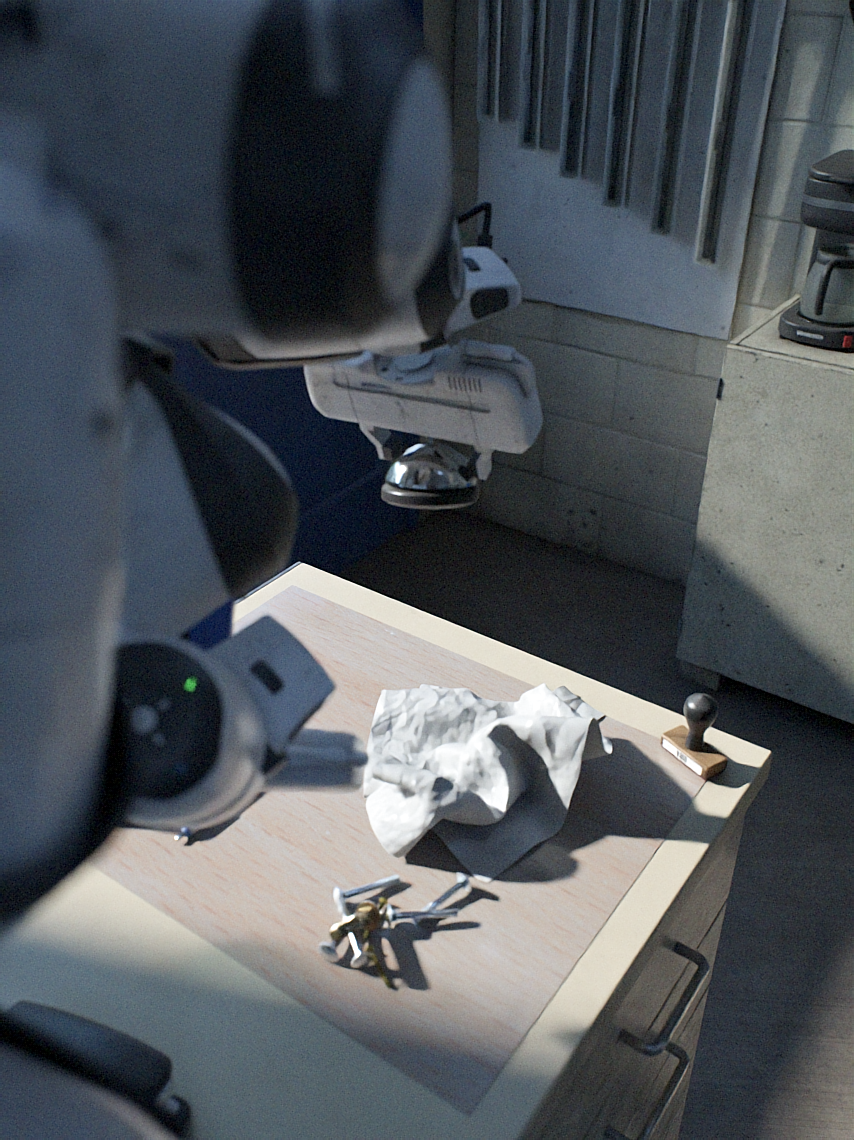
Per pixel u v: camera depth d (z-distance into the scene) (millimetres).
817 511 2273
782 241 2503
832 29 2271
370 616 1271
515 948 870
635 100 2497
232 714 494
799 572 2356
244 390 2532
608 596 3011
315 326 313
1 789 259
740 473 2337
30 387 243
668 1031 915
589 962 861
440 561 3162
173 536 532
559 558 3183
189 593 545
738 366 2239
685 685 2672
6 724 256
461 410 865
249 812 996
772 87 2372
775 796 2345
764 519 2350
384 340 707
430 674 1176
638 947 874
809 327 2209
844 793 2356
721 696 2637
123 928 885
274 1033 805
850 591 2306
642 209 2648
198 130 280
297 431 2739
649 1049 901
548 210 2794
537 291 2912
